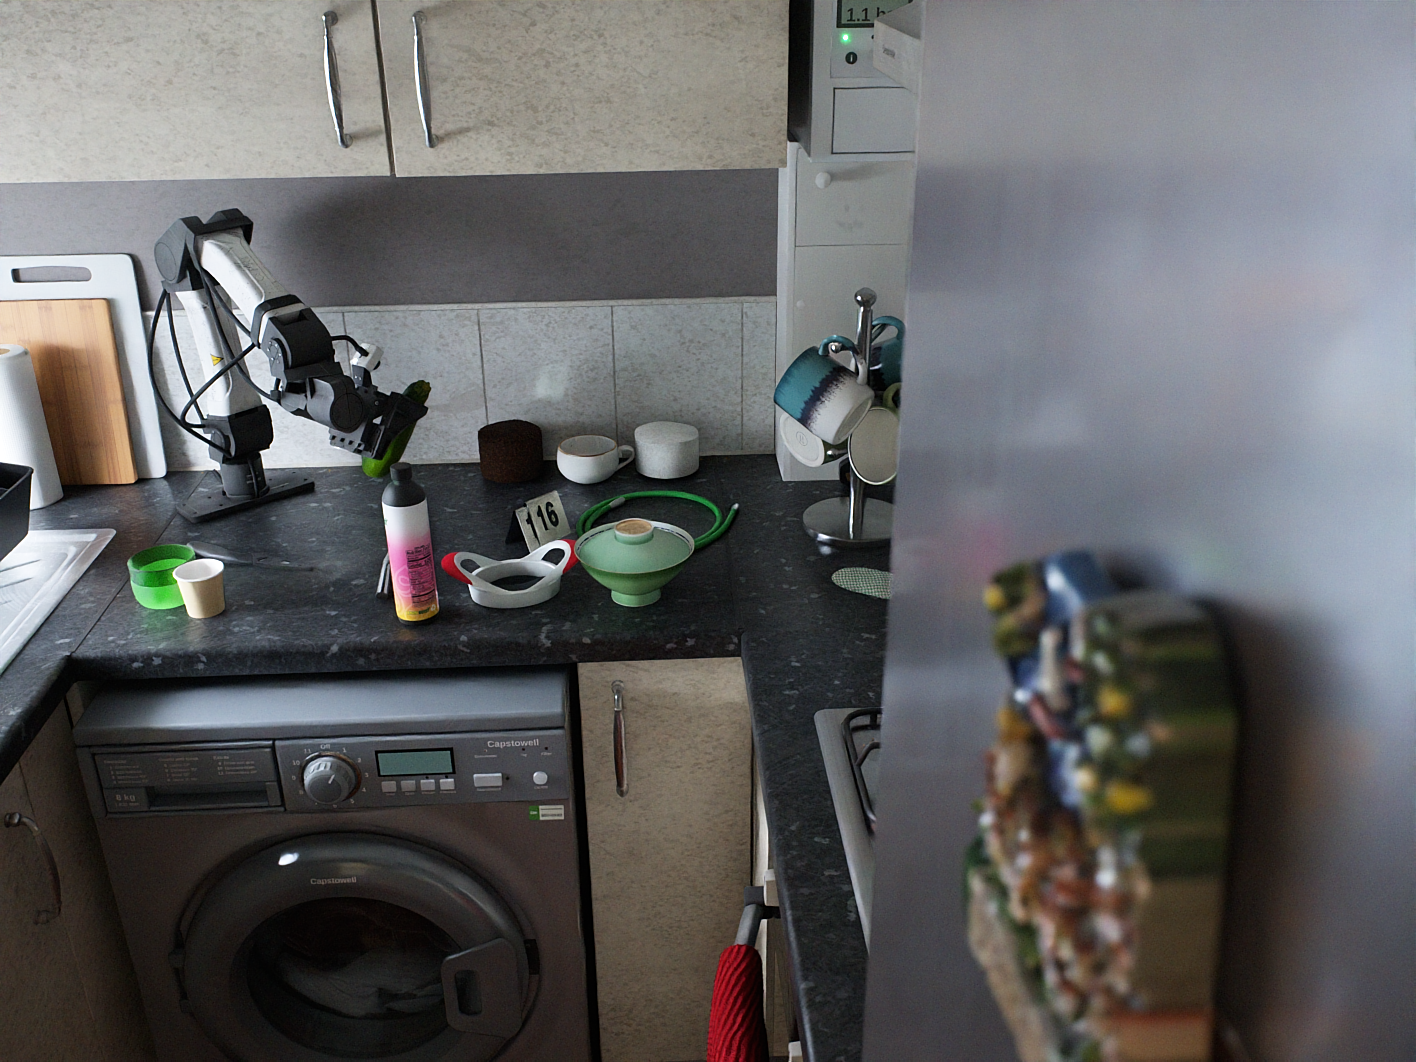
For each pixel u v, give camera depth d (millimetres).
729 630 1653
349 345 2068
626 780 1762
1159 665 136
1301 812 127
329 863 1640
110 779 1609
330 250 2010
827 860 1251
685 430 2085
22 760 1526
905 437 312
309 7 1568
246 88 1603
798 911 1188
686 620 1675
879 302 1958
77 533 1917
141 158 1632
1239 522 138
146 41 1574
